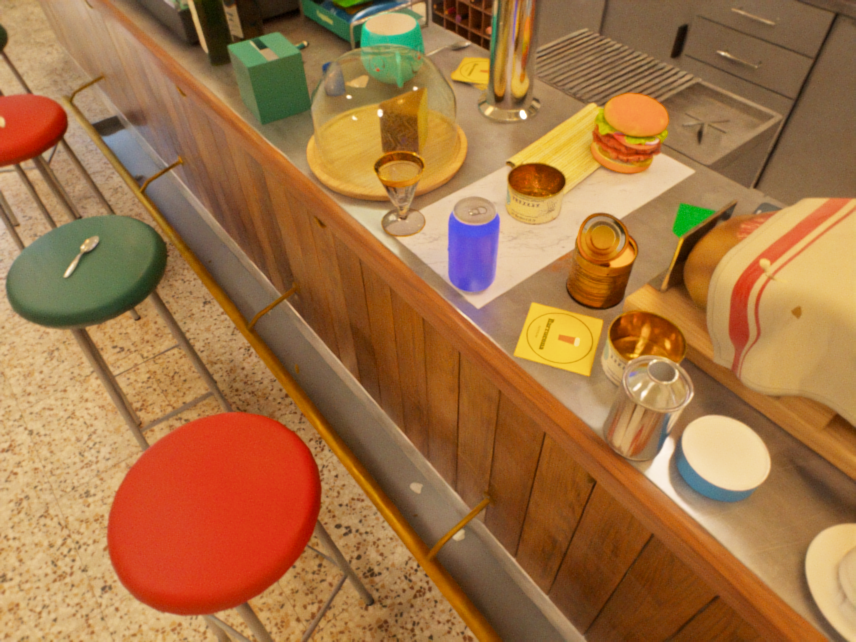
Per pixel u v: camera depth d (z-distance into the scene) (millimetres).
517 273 839
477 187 970
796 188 2213
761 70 2106
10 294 1287
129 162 2890
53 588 1612
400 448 1852
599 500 1001
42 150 1720
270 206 1694
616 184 967
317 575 1620
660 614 1029
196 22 1203
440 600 1572
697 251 693
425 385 1402
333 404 1962
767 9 1995
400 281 854
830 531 583
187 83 1237
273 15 1392
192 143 2078
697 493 625
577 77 1206
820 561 568
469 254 754
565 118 1104
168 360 2111
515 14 967
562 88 1179
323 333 1928
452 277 805
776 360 593
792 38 1978
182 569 896
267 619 1550
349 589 1595
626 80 1246
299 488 978
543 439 1058
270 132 1094
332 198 964
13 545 1691
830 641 534
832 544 578
